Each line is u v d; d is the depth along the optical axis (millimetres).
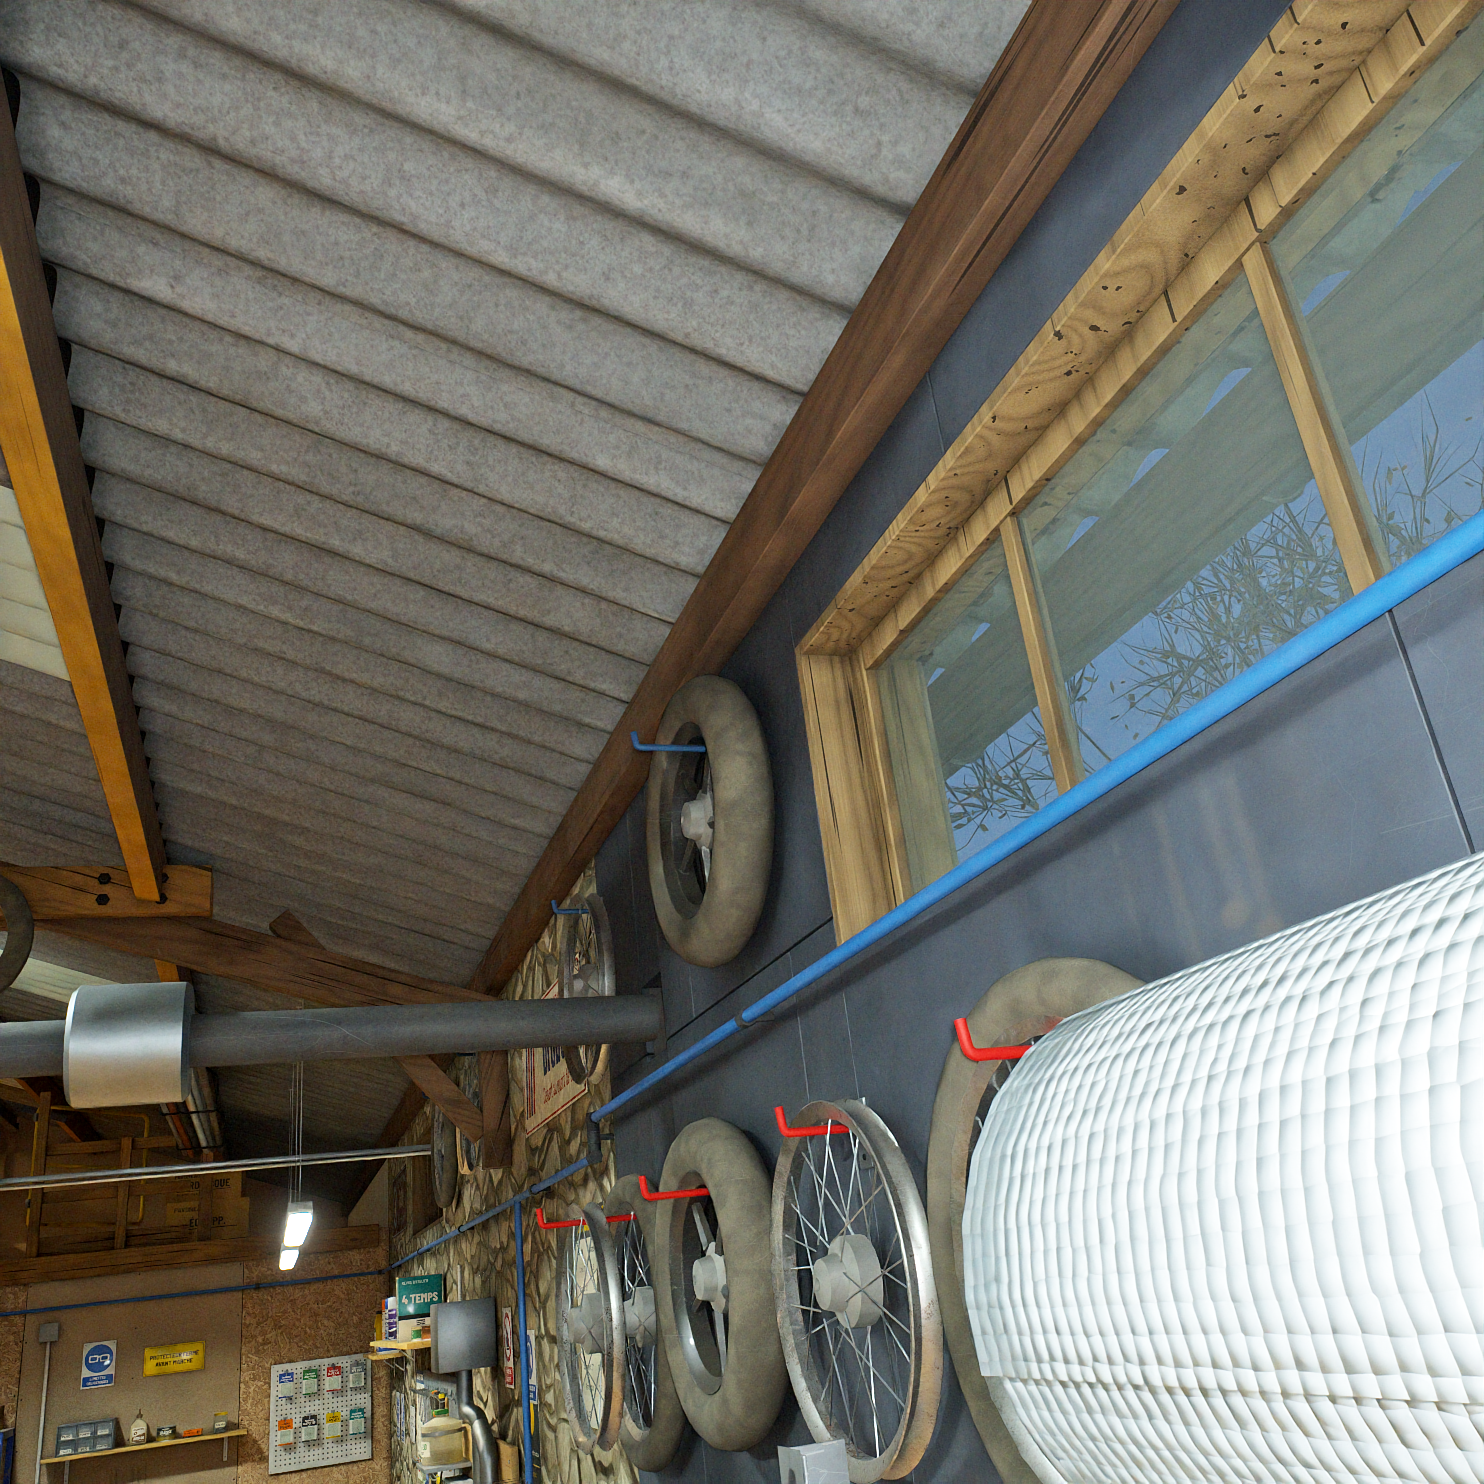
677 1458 2493
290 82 1636
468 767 3288
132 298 2055
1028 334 1402
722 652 2295
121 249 1930
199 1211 8287
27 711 3533
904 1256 1465
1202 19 1145
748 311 1791
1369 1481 397
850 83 1479
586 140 1592
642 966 2816
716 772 2033
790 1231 1845
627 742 2748
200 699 3296
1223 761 1096
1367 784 950
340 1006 4322
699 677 2207
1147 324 1336
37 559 2334
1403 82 1046
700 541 2270
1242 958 524
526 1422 3679
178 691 3284
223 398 2162
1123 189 1248
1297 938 494
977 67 1388
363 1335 8289
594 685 2735
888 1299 1663
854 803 1921
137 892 4090
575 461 2106
